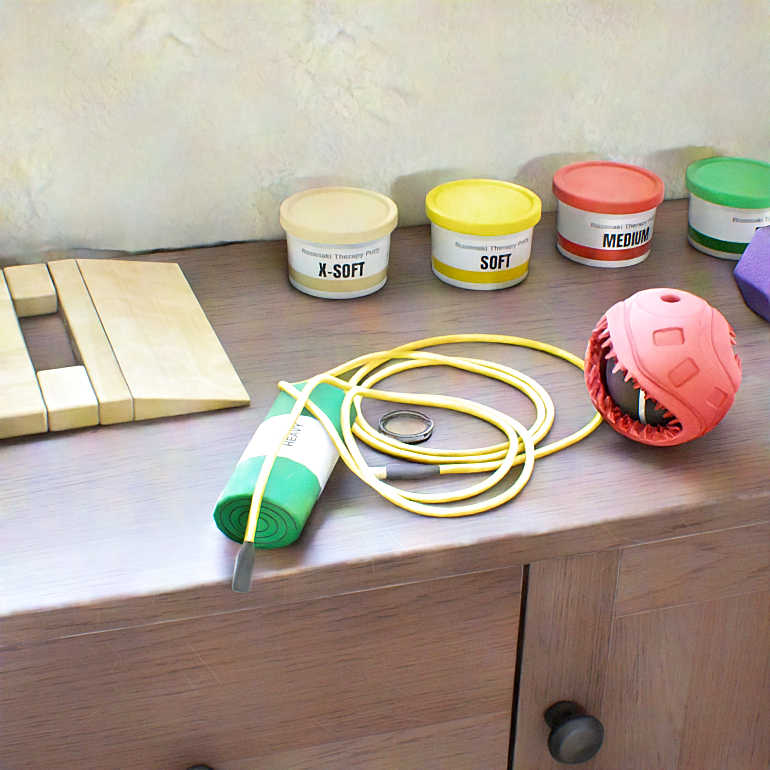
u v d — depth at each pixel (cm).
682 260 124.2
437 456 99.7
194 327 112.2
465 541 92.6
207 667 92.8
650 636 102.4
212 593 89.2
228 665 93.1
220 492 96.3
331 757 98.4
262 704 95.1
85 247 123.4
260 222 126.6
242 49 120.0
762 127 135.5
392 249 124.8
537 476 98.4
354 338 112.6
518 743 102.2
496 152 129.6
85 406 101.3
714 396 97.4
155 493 96.0
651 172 124.8
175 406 103.2
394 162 127.5
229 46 119.7
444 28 123.8
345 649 95.0
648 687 104.4
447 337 112.0
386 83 124.4
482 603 96.3
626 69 129.6
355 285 117.1
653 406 98.3
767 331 114.7
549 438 102.1
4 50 115.0
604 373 102.5
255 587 89.8
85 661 90.3
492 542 93.0
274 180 125.4
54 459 98.9
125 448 100.1
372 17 121.8
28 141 118.5
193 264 122.0
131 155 121.2
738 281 115.7
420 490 96.9
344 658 95.3
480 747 101.4
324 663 95.0
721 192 122.0
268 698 95.0
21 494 95.6
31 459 98.8
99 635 89.8
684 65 130.9
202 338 111.0
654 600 100.1
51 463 98.5
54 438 100.9
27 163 119.2
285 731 96.5
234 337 112.4
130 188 122.4
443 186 121.5
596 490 97.2
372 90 124.4
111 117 119.5
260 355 110.4
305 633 93.7
